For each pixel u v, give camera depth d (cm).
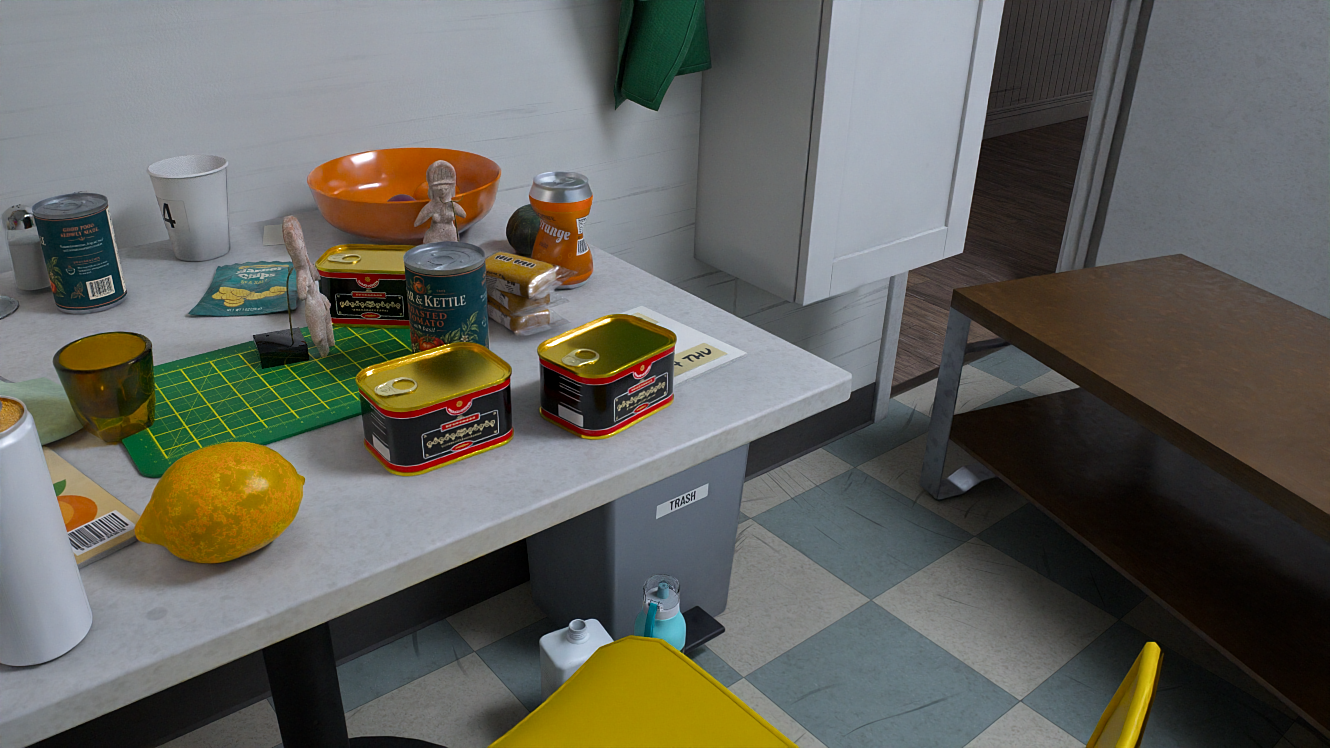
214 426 78.1
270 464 63.3
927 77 157.5
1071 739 148.6
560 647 137.5
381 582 64.6
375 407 72.6
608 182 157.4
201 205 106.1
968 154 171.2
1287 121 225.9
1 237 106.6
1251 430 143.4
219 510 60.3
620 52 144.7
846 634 168.2
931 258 175.8
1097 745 55.9
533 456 76.5
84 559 62.9
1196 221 249.3
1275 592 154.8
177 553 61.2
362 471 73.9
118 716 137.0
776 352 93.5
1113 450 191.8
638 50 144.0
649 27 141.9
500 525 69.4
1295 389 155.4
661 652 95.5
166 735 142.9
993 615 173.3
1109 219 268.2
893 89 153.3
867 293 212.3
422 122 133.6
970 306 183.6
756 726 88.0
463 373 76.4
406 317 94.3
